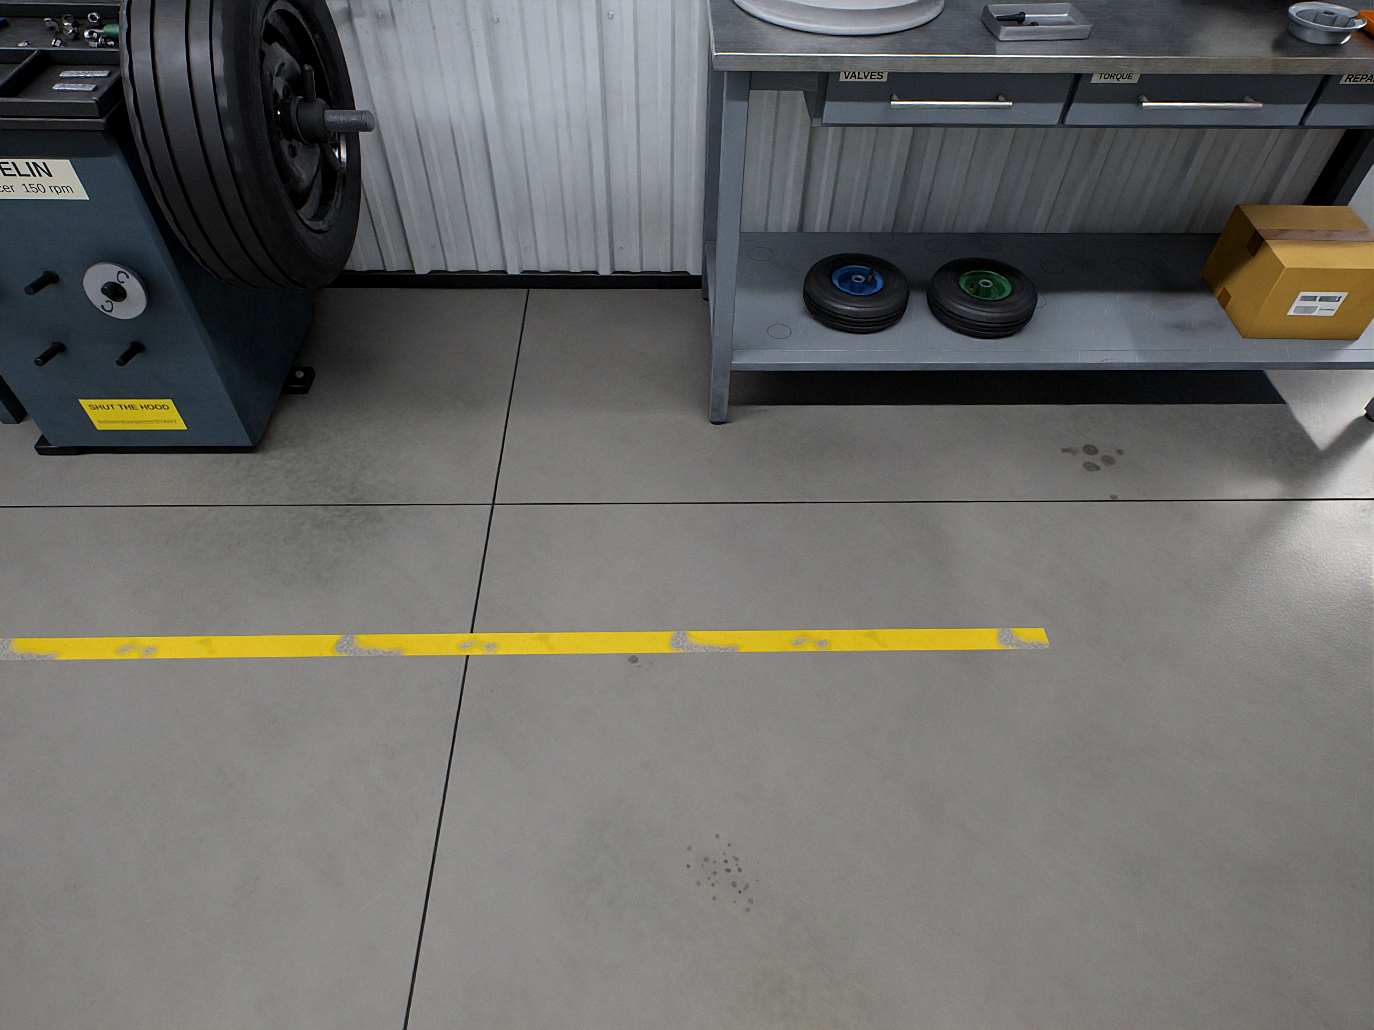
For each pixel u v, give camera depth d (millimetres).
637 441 2178
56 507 1999
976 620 1839
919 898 1464
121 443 2068
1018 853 1517
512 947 1402
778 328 2165
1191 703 1718
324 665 1738
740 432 2207
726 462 2135
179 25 1403
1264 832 1551
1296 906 1468
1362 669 1778
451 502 2032
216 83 1422
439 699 1693
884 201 2429
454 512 2011
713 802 1567
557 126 2260
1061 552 1966
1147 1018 1353
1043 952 1413
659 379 2337
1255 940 1432
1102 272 2355
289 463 2105
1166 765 1631
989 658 1778
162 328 1833
